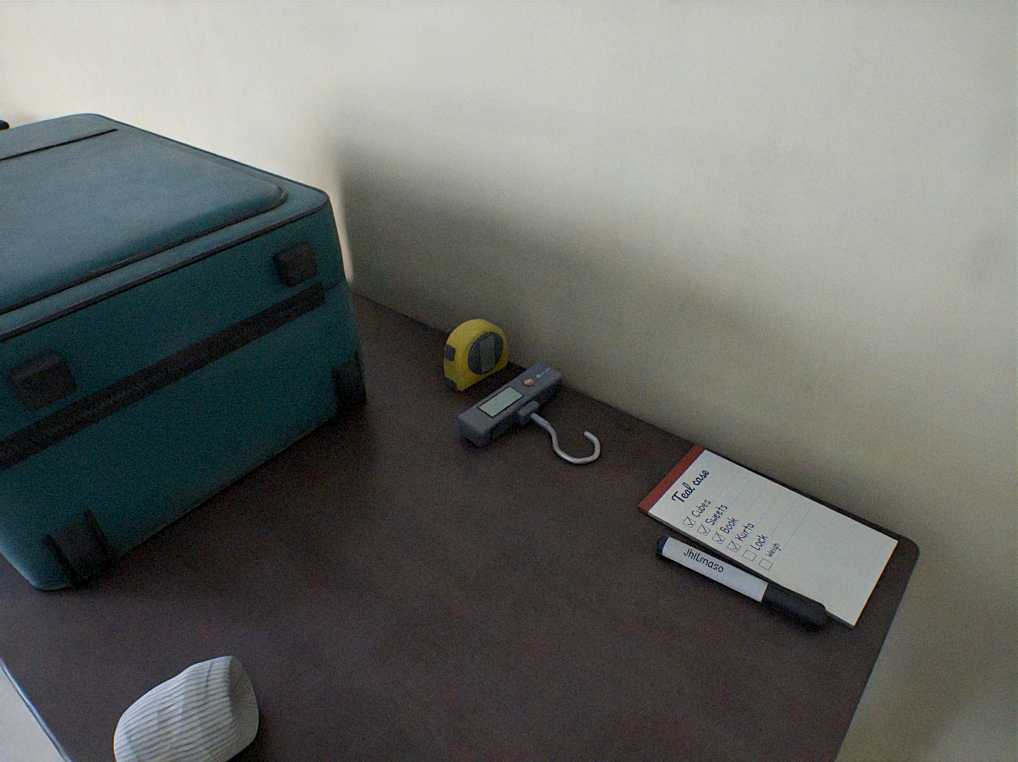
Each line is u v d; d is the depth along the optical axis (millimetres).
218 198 609
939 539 602
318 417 712
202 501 635
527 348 828
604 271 695
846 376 583
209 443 617
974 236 473
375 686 491
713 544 579
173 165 683
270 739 463
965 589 609
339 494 644
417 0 680
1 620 543
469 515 619
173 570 578
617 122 605
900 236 503
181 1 936
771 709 470
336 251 655
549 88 632
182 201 606
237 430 636
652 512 610
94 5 1093
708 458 663
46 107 1427
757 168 546
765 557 567
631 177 623
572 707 475
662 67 555
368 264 956
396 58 735
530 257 752
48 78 1348
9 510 504
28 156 717
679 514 607
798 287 572
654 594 547
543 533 600
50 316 475
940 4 424
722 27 511
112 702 487
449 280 860
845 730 459
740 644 510
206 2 901
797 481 669
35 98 1442
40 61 1333
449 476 660
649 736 458
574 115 629
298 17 802
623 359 737
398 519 618
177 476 602
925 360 535
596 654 507
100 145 742
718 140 555
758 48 503
